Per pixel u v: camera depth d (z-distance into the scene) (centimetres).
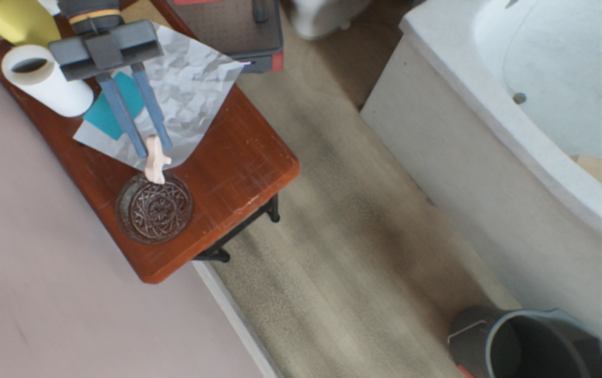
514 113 80.0
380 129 132.9
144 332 52.9
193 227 57.2
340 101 142.0
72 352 36.3
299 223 130.6
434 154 112.5
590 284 91.9
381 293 125.1
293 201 132.5
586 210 76.4
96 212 58.5
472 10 86.1
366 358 120.3
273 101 141.9
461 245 129.0
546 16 115.6
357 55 146.7
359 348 121.0
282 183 59.9
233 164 59.7
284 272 126.6
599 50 116.0
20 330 32.5
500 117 79.8
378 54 146.8
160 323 60.1
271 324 122.6
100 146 60.3
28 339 32.6
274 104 141.6
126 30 42.4
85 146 60.3
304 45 147.7
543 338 110.5
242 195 58.5
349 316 123.3
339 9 138.6
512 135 79.3
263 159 59.9
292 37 148.5
